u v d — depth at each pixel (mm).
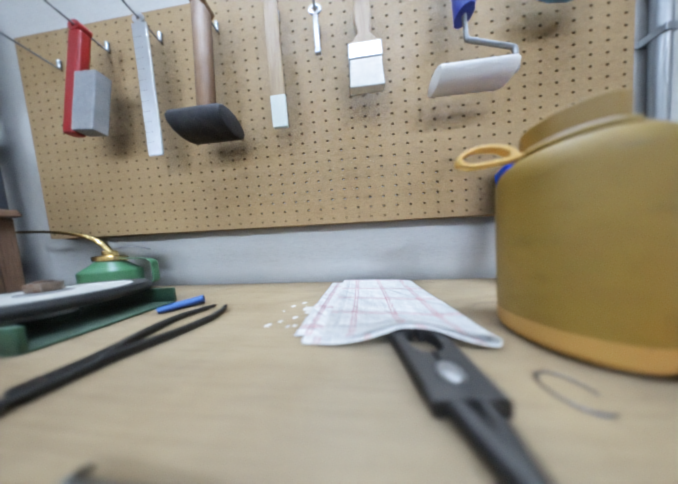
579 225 80
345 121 263
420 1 242
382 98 256
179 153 292
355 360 95
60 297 143
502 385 74
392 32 248
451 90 206
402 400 69
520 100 239
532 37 232
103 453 55
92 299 153
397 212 265
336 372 86
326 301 192
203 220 297
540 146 95
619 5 221
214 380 84
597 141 75
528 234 97
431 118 251
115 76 293
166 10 277
